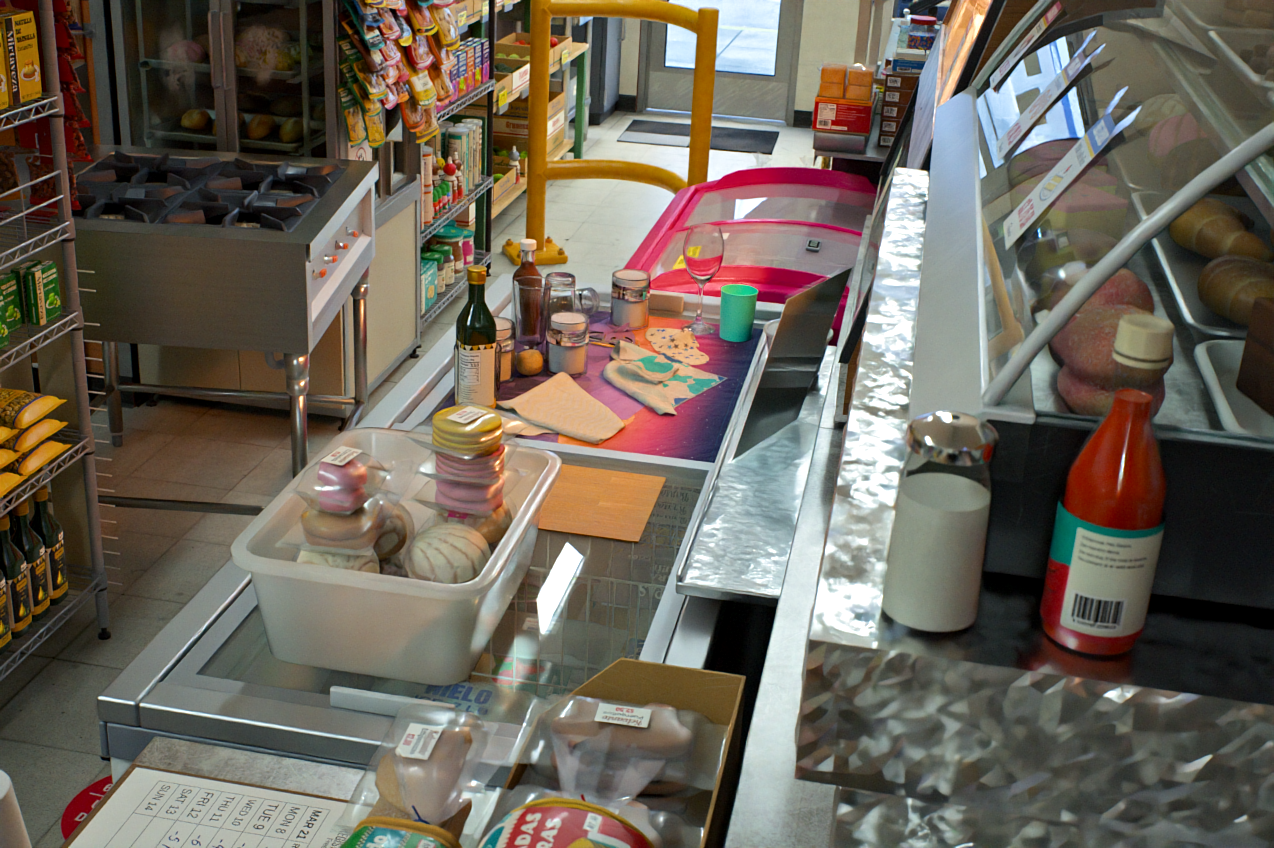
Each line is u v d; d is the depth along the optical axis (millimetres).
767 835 1422
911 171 2130
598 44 8733
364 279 4245
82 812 2946
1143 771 939
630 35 9142
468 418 1974
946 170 1703
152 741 1695
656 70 9276
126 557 3881
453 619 1808
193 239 3447
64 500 3432
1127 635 943
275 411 4791
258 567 1804
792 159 8361
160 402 4810
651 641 1977
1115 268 948
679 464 2490
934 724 956
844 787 999
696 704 1540
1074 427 982
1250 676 937
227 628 1953
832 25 8895
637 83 9257
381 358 4921
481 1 6741
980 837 990
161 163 4030
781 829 1431
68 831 2892
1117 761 940
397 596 1804
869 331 1496
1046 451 991
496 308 3154
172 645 1898
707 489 2408
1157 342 884
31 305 3095
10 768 3061
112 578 3779
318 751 1754
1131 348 889
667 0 9121
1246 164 912
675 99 9318
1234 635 983
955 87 2126
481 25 6822
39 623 3246
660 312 3239
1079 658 946
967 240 1382
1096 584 928
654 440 2619
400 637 1833
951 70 2383
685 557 2061
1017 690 936
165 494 4219
